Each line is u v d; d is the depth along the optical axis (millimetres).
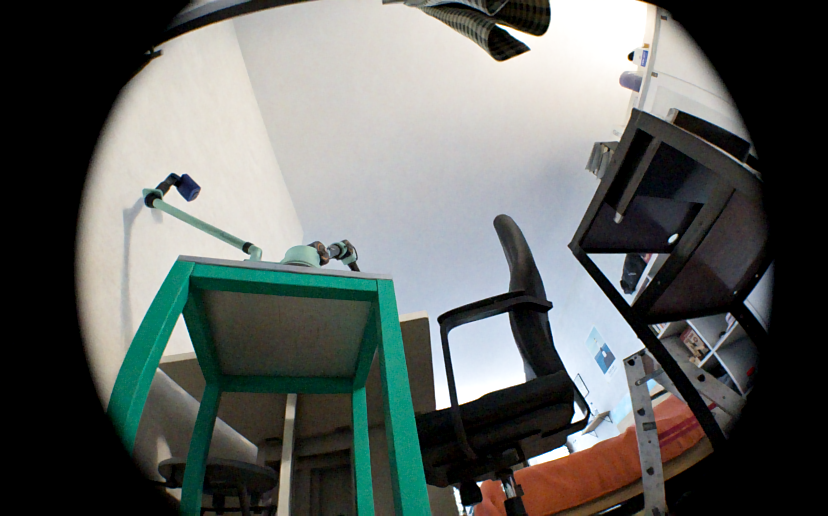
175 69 1051
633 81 1744
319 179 2433
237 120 1639
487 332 4307
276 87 1943
